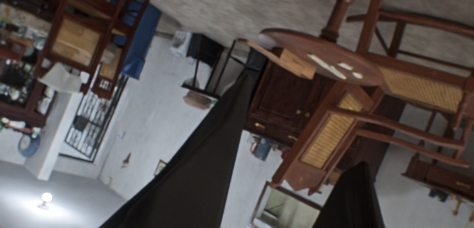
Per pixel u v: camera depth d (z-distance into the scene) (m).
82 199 5.262
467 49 2.531
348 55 1.400
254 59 4.743
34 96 5.181
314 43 1.409
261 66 4.666
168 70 6.172
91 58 3.548
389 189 3.796
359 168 0.178
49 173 5.454
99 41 3.545
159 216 0.099
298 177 2.128
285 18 3.356
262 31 1.549
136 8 4.751
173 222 0.101
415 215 3.608
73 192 5.400
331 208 0.178
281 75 4.298
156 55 6.442
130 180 6.062
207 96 5.040
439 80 1.750
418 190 3.644
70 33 3.421
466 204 3.390
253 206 4.647
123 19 4.736
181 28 5.522
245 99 0.145
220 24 4.431
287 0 2.944
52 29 3.306
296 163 2.017
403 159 3.788
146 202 0.100
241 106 0.142
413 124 3.813
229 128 0.132
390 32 2.768
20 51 4.555
